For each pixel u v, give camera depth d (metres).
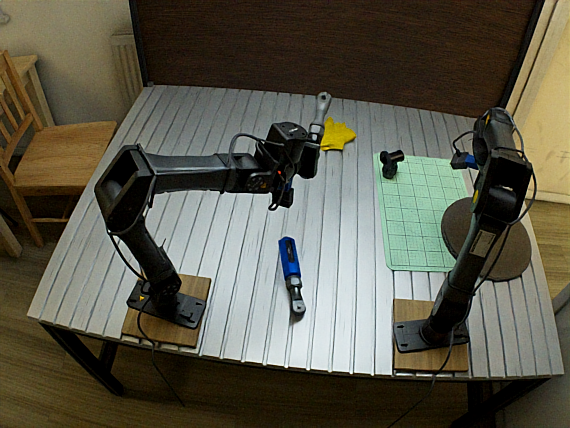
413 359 0.910
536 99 1.777
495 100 1.463
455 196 1.261
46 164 1.674
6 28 1.674
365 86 1.512
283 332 0.965
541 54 1.464
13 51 1.781
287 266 1.034
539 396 1.200
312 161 0.908
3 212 1.891
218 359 0.928
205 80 1.566
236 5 1.315
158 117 1.461
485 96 1.459
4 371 1.492
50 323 0.943
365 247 1.129
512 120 0.821
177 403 1.504
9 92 1.569
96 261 1.063
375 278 1.070
